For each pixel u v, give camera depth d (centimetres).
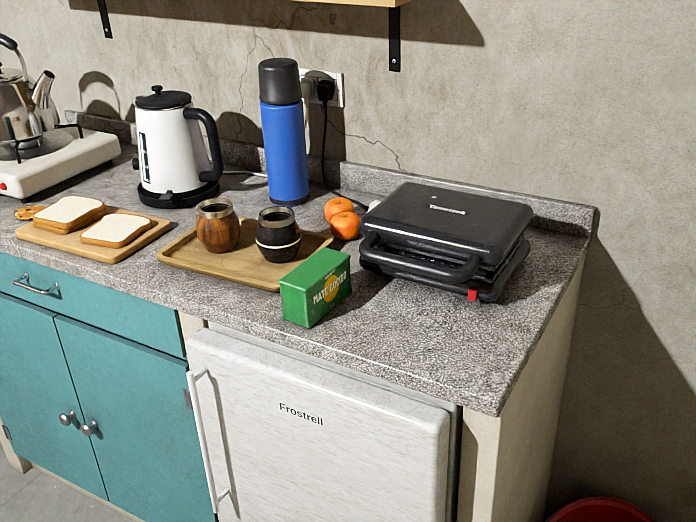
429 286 118.2
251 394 115.5
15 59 194.8
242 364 113.1
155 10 161.2
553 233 133.2
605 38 115.5
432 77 134.1
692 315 130.1
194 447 144.7
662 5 109.2
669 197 122.2
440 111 136.6
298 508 124.4
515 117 129.5
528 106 127.3
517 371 98.5
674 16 109.1
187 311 118.0
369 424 103.9
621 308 136.7
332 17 139.0
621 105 119.1
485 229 111.1
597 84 119.5
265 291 118.5
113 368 146.4
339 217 132.3
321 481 117.0
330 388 105.9
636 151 121.4
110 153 168.3
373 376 108.0
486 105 131.2
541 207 133.1
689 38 109.5
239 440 123.8
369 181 150.6
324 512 120.8
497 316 109.8
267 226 121.3
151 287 121.0
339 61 142.9
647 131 118.9
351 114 147.3
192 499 155.6
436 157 141.8
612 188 126.5
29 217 145.3
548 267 122.3
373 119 145.2
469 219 114.4
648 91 115.9
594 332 142.2
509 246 109.2
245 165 166.9
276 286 115.7
